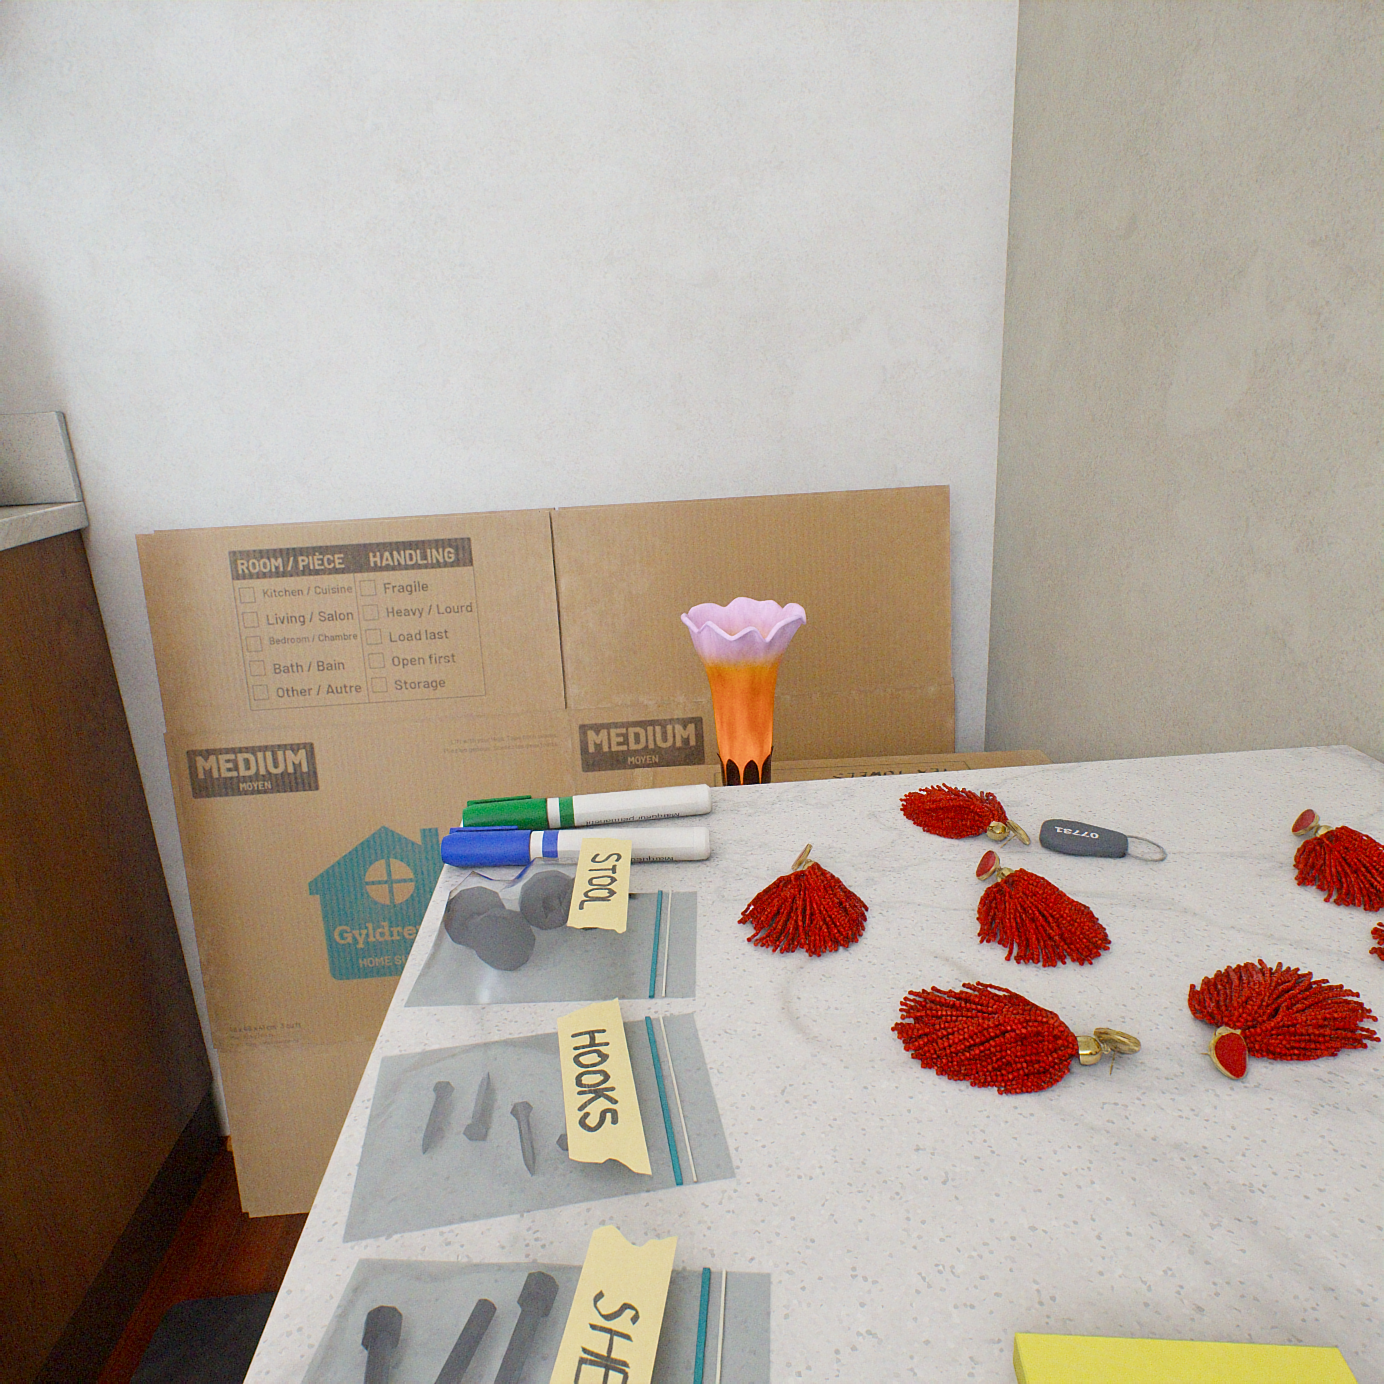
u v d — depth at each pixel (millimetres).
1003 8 1041
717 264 1102
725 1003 394
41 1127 1014
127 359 1100
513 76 1036
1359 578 597
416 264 1086
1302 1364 234
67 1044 1065
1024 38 1031
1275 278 656
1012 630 1172
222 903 1202
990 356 1148
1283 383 655
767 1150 319
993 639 1238
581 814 546
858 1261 278
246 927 1209
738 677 744
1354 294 586
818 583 1165
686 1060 362
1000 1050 349
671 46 1035
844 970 411
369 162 1053
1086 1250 278
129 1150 1171
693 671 1177
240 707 1160
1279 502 667
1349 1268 269
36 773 1041
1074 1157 310
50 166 1039
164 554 1125
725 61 1042
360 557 1135
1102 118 876
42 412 1100
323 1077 1250
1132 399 854
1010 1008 368
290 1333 266
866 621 1176
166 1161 1252
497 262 1090
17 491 1121
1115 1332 254
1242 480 706
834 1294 269
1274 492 671
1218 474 735
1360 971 393
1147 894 456
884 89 1058
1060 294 983
